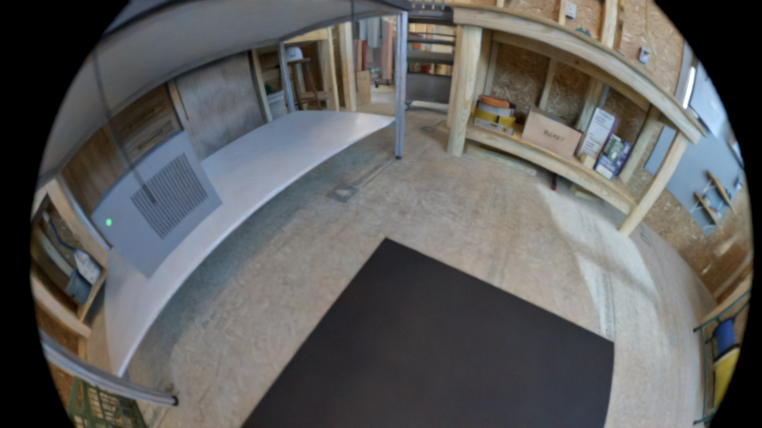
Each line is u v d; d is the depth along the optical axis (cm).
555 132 73.5
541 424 32.5
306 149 68.9
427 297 57.0
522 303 54.8
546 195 92.4
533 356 44.5
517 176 102.3
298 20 48.6
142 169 23.0
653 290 51.5
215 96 73.2
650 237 76.9
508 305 54.6
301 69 163.4
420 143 123.2
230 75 72.8
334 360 46.0
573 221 80.1
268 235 72.6
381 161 106.3
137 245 27.1
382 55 251.1
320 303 56.1
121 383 13.6
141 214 26.4
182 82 49.6
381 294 57.7
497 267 63.7
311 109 194.6
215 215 46.7
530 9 51.0
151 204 28.5
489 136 96.4
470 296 57.0
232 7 17.0
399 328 51.5
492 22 46.9
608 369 36.8
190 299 53.5
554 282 59.3
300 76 155.7
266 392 39.1
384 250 67.5
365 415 37.9
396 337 50.0
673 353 28.1
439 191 89.0
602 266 62.7
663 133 40.0
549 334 47.8
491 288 58.4
